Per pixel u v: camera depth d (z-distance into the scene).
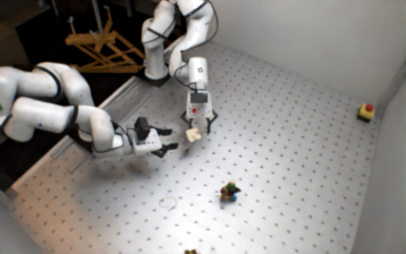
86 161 1.182
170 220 0.999
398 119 1.027
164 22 1.178
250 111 1.359
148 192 1.080
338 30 1.243
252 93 1.444
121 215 1.013
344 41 1.257
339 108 1.355
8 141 2.347
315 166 1.131
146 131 0.940
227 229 0.968
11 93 0.796
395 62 1.159
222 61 1.630
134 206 1.039
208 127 1.102
